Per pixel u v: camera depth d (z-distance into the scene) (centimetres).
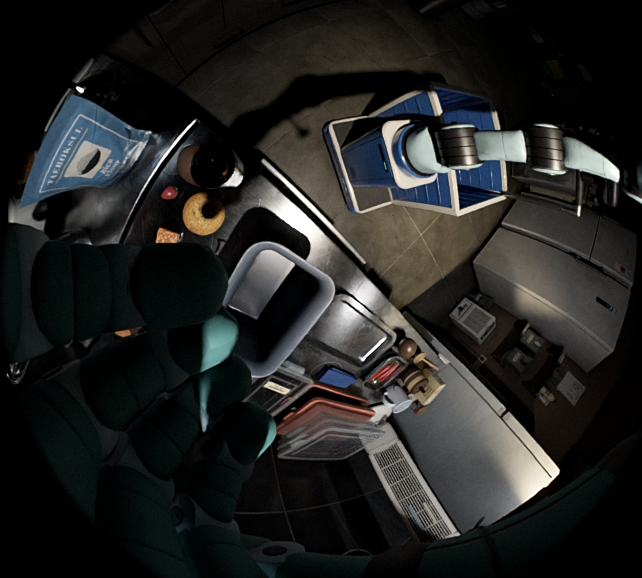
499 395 138.7
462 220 157.1
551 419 85.9
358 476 61.3
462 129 31.6
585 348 72.8
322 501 41.2
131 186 19.5
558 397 91.7
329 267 40.7
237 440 5.1
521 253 139.1
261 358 31.9
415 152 47.5
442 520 31.3
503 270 147.5
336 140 83.9
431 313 200.0
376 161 64.0
